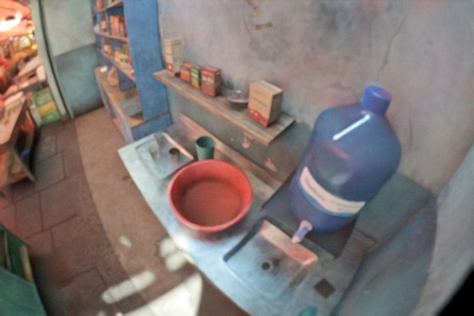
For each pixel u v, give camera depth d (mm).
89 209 1442
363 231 522
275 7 554
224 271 546
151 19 1143
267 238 763
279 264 634
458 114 181
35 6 1632
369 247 497
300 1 480
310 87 575
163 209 798
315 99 576
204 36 890
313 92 573
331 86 514
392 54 328
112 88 2016
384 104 270
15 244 672
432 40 212
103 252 1091
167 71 1114
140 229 1358
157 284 940
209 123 1156
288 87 645
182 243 653
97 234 1229
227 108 733
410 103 319
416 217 308
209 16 808
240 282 500
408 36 271
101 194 1629
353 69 438
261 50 674
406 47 286
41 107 2476
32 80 2697
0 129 1308
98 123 2754
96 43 2640
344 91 484
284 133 734
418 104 298
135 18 1063
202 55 960
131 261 1079
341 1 384
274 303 403
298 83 606
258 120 642
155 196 860
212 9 776
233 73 837
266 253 694
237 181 863
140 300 791
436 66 224
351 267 450
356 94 455
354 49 414
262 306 399
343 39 429
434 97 249
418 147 314
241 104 706
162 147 1176
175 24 1045
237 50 766
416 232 254
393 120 375
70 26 2237
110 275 922
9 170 1374
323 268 491
